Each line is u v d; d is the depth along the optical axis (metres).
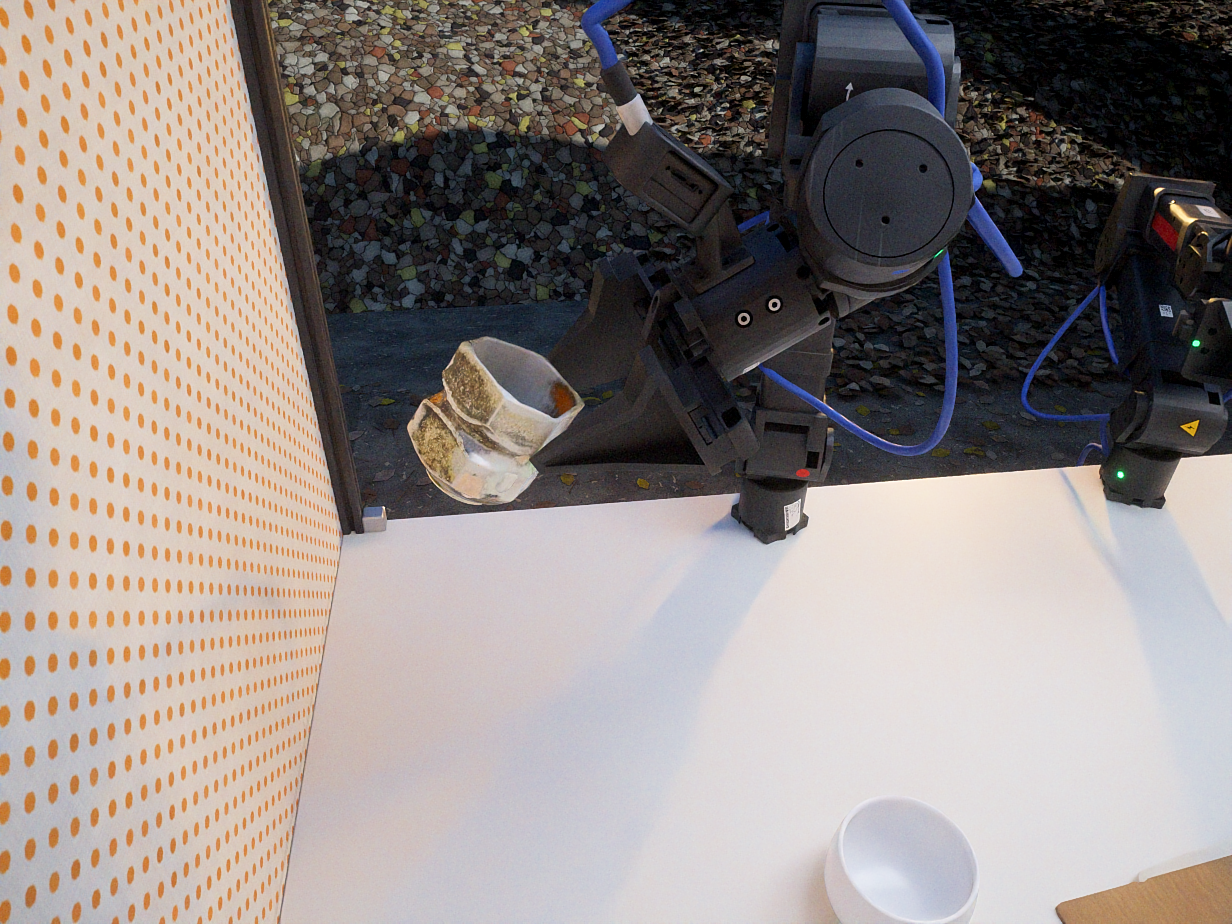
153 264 0.391
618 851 0.547
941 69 0.343
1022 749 0.614
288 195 0.610
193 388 0.433
